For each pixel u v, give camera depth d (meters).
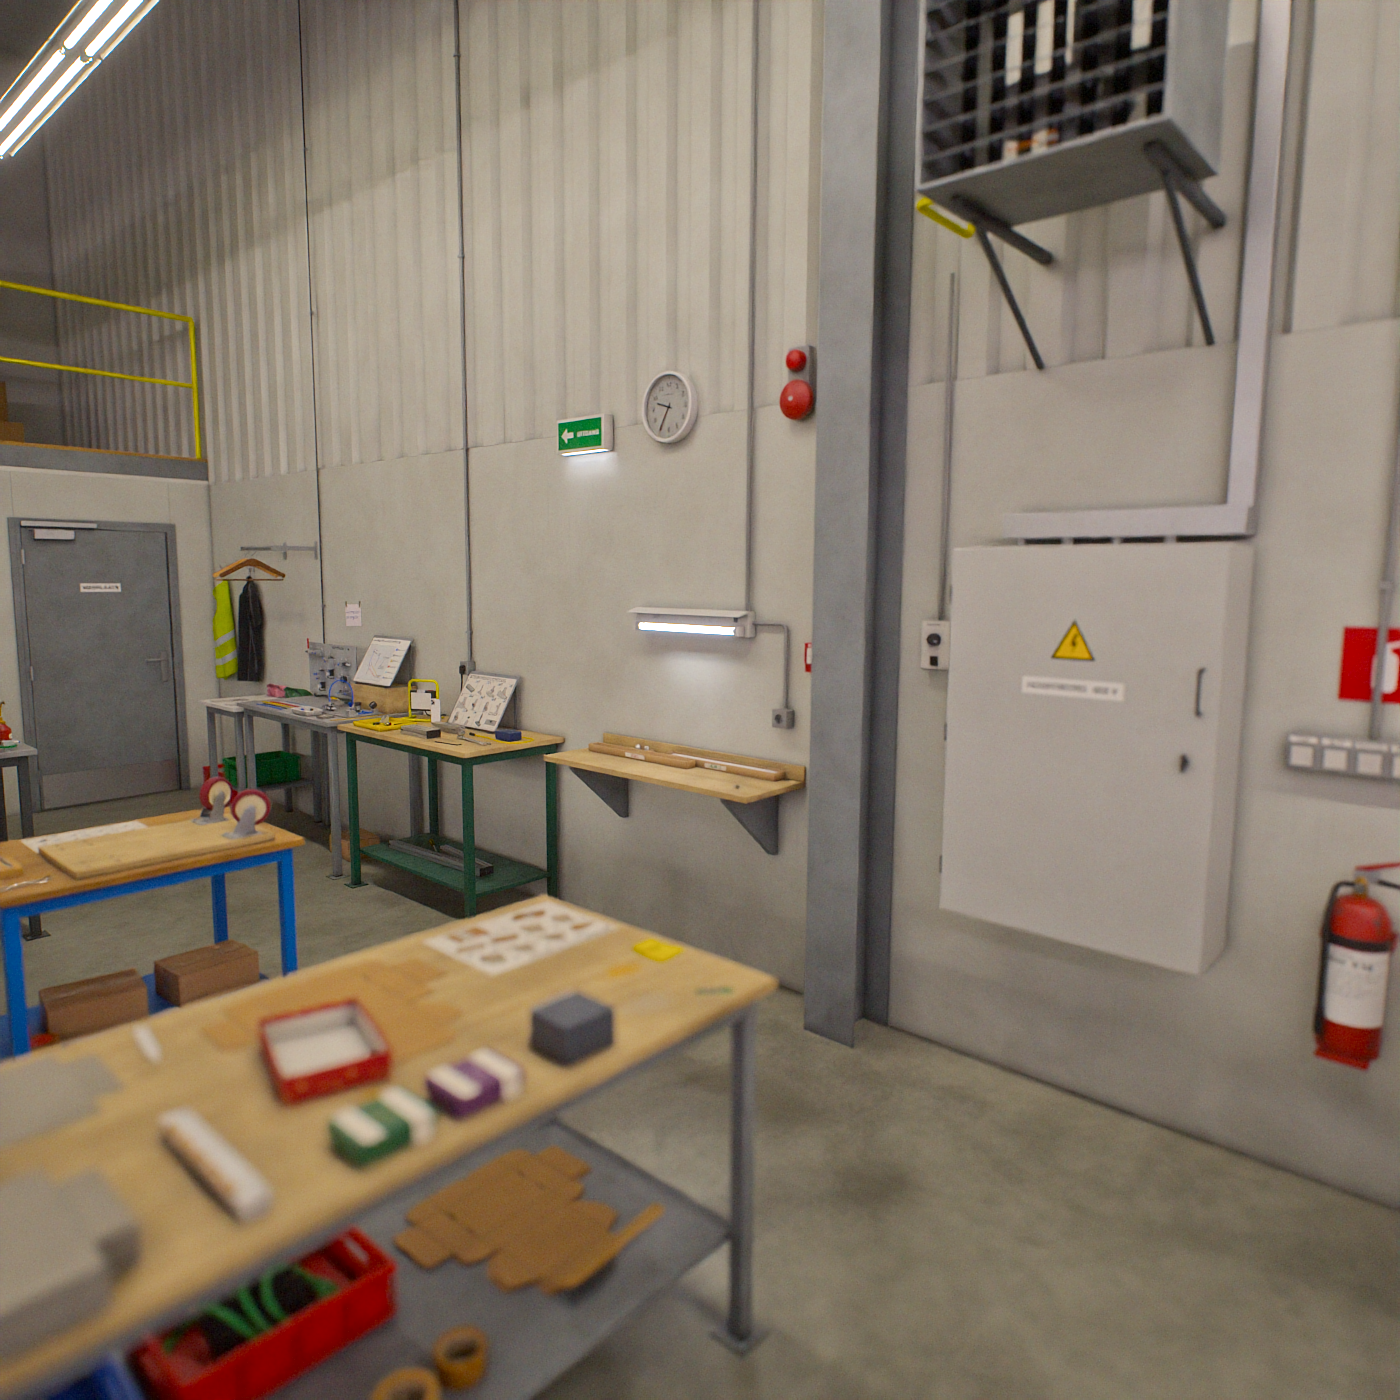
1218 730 2.586
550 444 4.732
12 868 2.882
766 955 4.069
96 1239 1.171
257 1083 1.641
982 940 3.391
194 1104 1.575
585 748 4.538
